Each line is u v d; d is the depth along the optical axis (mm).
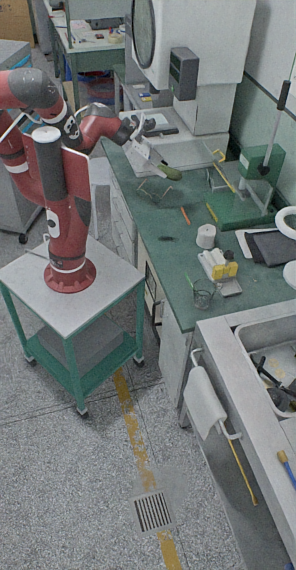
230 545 1672
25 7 4817
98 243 1753
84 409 1948
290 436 1117
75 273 1545
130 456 1903
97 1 2827
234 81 1680
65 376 1913
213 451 1710
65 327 1470
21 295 1559
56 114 1189
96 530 1700
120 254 2530
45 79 1068
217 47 1546
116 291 1584
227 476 1646
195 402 1333
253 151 1574
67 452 1907
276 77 1629
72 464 1873
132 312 2436
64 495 1786
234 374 1234
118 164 2017
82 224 1413
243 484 1627
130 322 2389
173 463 1888
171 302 1470
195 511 1758
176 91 1517
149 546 1666
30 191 1427
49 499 1773
